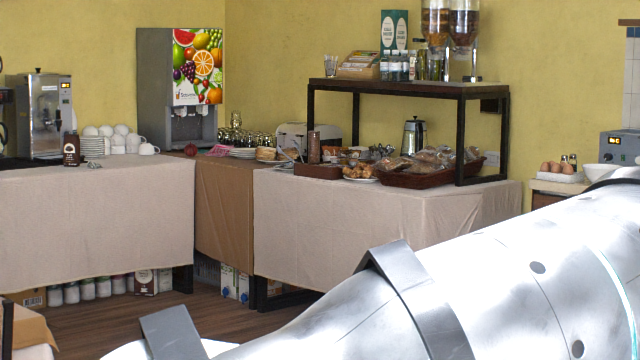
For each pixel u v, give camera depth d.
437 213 4.402
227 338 4.788
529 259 0.448
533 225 0.474
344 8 5.641
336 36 5.707
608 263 0.459
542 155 4.780
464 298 0.421
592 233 0.470
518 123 4.863
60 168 5.094
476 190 4.590
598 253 0.461
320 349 0.420
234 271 5.473
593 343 0.440
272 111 6.167
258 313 5.225
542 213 0.491
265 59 6.170
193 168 5.485
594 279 0.451
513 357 0.416
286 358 0.415
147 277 5.509
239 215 5.266
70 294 5.343
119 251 5.216
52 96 5.328
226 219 5.351
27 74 5.277
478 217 4.612
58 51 5.635
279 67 6.083
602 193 0.511
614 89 4.470
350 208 4.656
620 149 4.122
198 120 6.095
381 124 5.518
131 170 5.211
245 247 5.253
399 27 5.182
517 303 0.428
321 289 4.851
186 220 5.496
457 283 0.428
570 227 0.472
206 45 5.859
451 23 4.658
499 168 4.970
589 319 0.441
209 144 5.940
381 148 5.079
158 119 5.857
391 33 5.179
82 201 5.031
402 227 4.432
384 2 5.419
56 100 5.350
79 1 5.689
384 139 5.513
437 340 0.406
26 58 5.505
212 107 6.027
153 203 5.330
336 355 0.417
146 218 5.310
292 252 4.980
